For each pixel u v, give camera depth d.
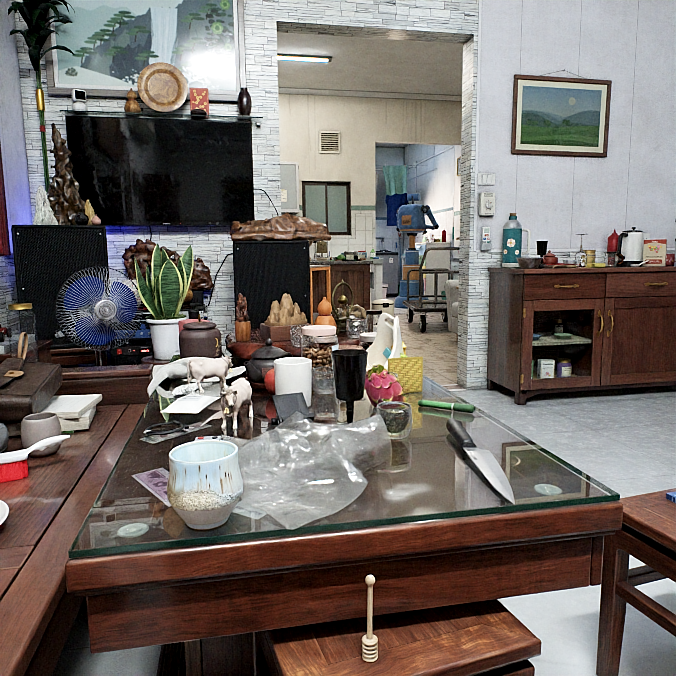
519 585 0.796
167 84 3.060
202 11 3.123
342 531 0.721
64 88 3.027
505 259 3.543
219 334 1.717
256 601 0.724
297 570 0.718
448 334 6.310
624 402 3.406
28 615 0.816
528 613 1.430
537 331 3.789
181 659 1.181
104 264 2.744
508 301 3.439
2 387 1.603
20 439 1.606
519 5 3.475
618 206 3.790
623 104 3.697
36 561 0.961
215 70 3.176
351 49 6.225
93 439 1.599
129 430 1.676
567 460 2.472
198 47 3.143
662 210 3.857
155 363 2.331
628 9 3.614
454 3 3.396
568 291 3.306
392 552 0.733
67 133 3.010
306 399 1.246
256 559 0.699
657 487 2.181
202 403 1.215
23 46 2.993
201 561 0.686
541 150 3.612
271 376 1.341
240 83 3.194
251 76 3.231
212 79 3.180
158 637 0.705
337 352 1.046
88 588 0.664
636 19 3.634
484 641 0.750
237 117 3.157
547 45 3.544
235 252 2.925
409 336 6.191
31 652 0.770
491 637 0.757
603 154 3.696
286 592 0.730
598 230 3.785
